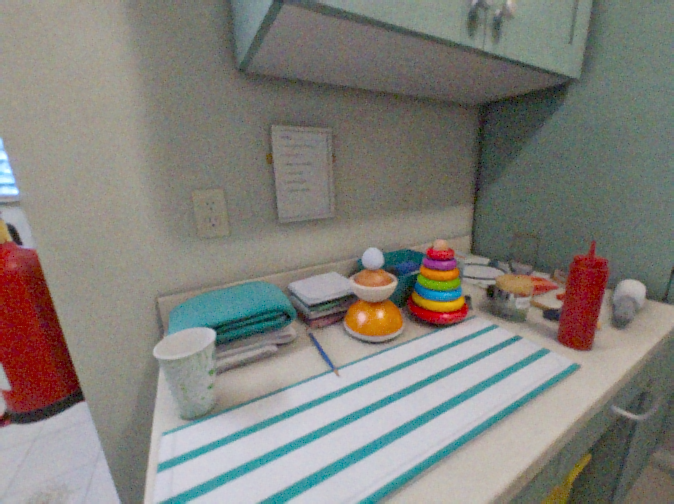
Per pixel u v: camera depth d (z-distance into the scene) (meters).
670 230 0.659
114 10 0.495
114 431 0.639
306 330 0.607
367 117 0.791
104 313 0.582
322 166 0.747
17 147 0.472
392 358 0.506
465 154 1.024
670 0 0.607
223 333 0.486
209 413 0.405
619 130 0.709
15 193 2.149
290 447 0.346
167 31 0.537
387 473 0.311
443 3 0.481
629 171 0.705
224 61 0.593
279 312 0.532
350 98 0.754
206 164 0.617
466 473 0.312
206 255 0.657
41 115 0.478
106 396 0.616
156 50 0.535
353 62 0.583
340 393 0.429
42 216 0.505
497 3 0.543
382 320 0.556
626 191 0.715
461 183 1.047
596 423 0.500
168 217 0.603
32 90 0.467
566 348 0.522
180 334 0.424
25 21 0.447
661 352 0.668
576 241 0.826
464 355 0.507
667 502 1.020
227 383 0.463
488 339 0.552
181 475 0.317
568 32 0.692
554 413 0.385
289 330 0.557
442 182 0.995
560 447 0.364
